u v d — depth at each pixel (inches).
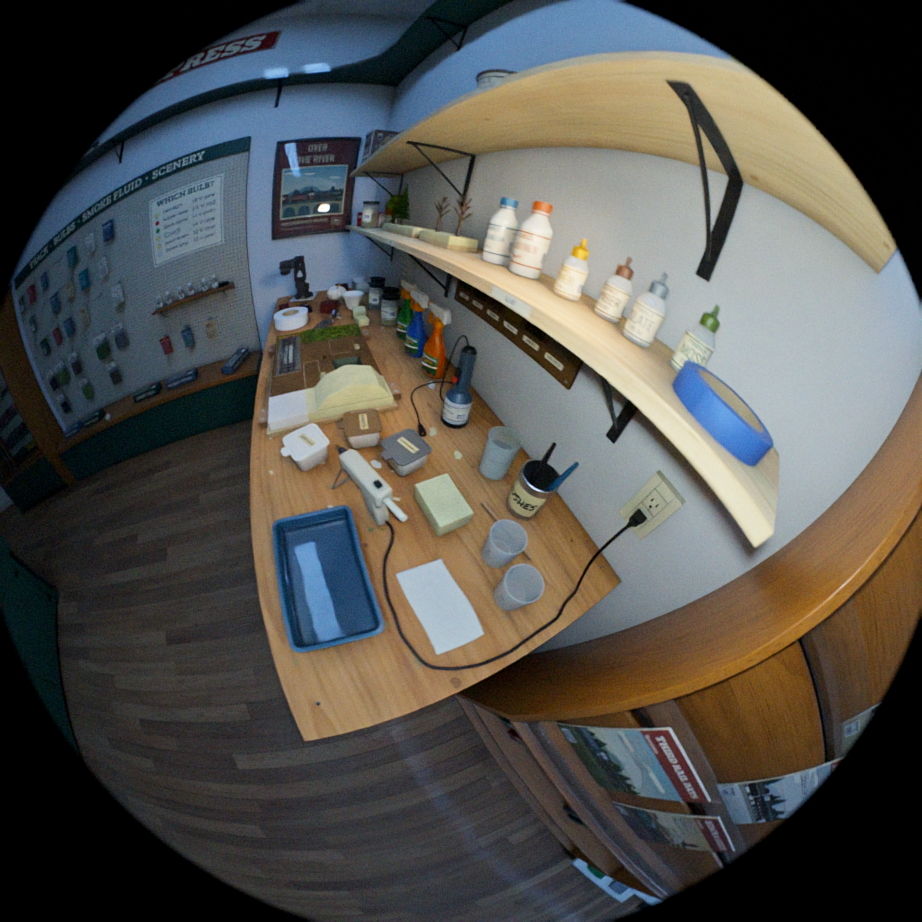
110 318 26.06
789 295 5.05
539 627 16.27
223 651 30.75
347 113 26.76
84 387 27.93
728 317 8.76
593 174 11.20
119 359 35.25
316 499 19.67
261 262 49.16
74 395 25.20
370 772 24.11
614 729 9.14
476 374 32.32
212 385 54.27
